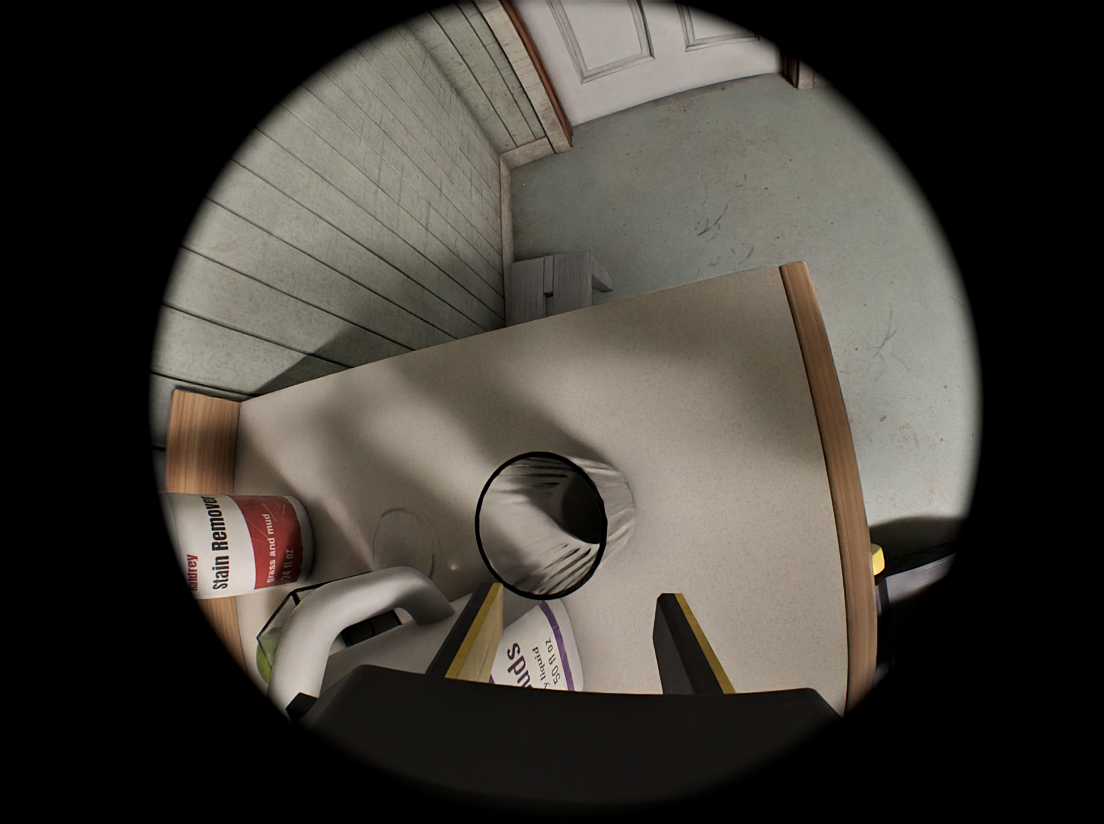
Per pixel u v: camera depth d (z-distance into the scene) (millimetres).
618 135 1388
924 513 835
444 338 935
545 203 1444
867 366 955
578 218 1375
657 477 244
